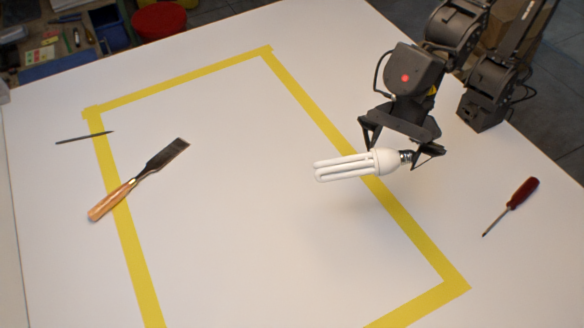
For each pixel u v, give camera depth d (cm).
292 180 99.9
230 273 86.2
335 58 126.7
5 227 89.3
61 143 109.5
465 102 106.0
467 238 89.0
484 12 63.2
